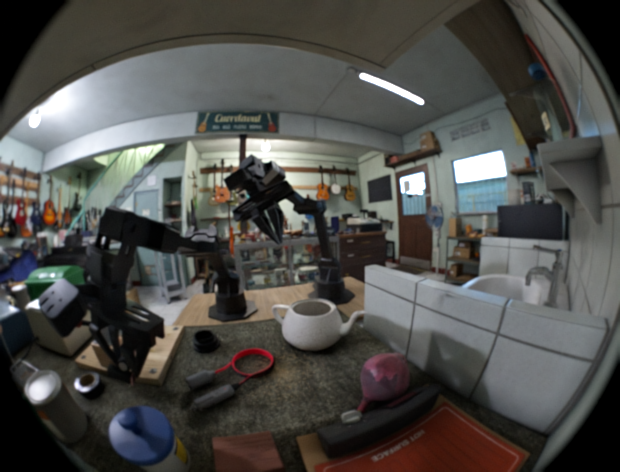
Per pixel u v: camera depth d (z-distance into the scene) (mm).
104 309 112
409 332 279
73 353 114
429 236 3182
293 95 2259
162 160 2783
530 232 473
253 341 364
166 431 72
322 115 2871
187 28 109
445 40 945
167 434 69
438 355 213
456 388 163
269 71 1706
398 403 141
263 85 1960
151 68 1074
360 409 168
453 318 201
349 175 4950
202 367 255
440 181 2836
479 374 137
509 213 581
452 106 2120
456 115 2228
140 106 1596
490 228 1897
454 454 56
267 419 165
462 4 58
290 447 121
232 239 2486
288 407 190
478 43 212
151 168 2698
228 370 260
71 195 1989
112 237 137
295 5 113
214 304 727
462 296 192
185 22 99
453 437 80
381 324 355
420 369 231
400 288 308
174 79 1406
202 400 163
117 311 132
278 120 2664
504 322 126
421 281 273
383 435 116
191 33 120
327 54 203
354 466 84
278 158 4457
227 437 112
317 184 4839
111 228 137
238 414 166
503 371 105
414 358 259
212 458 84
